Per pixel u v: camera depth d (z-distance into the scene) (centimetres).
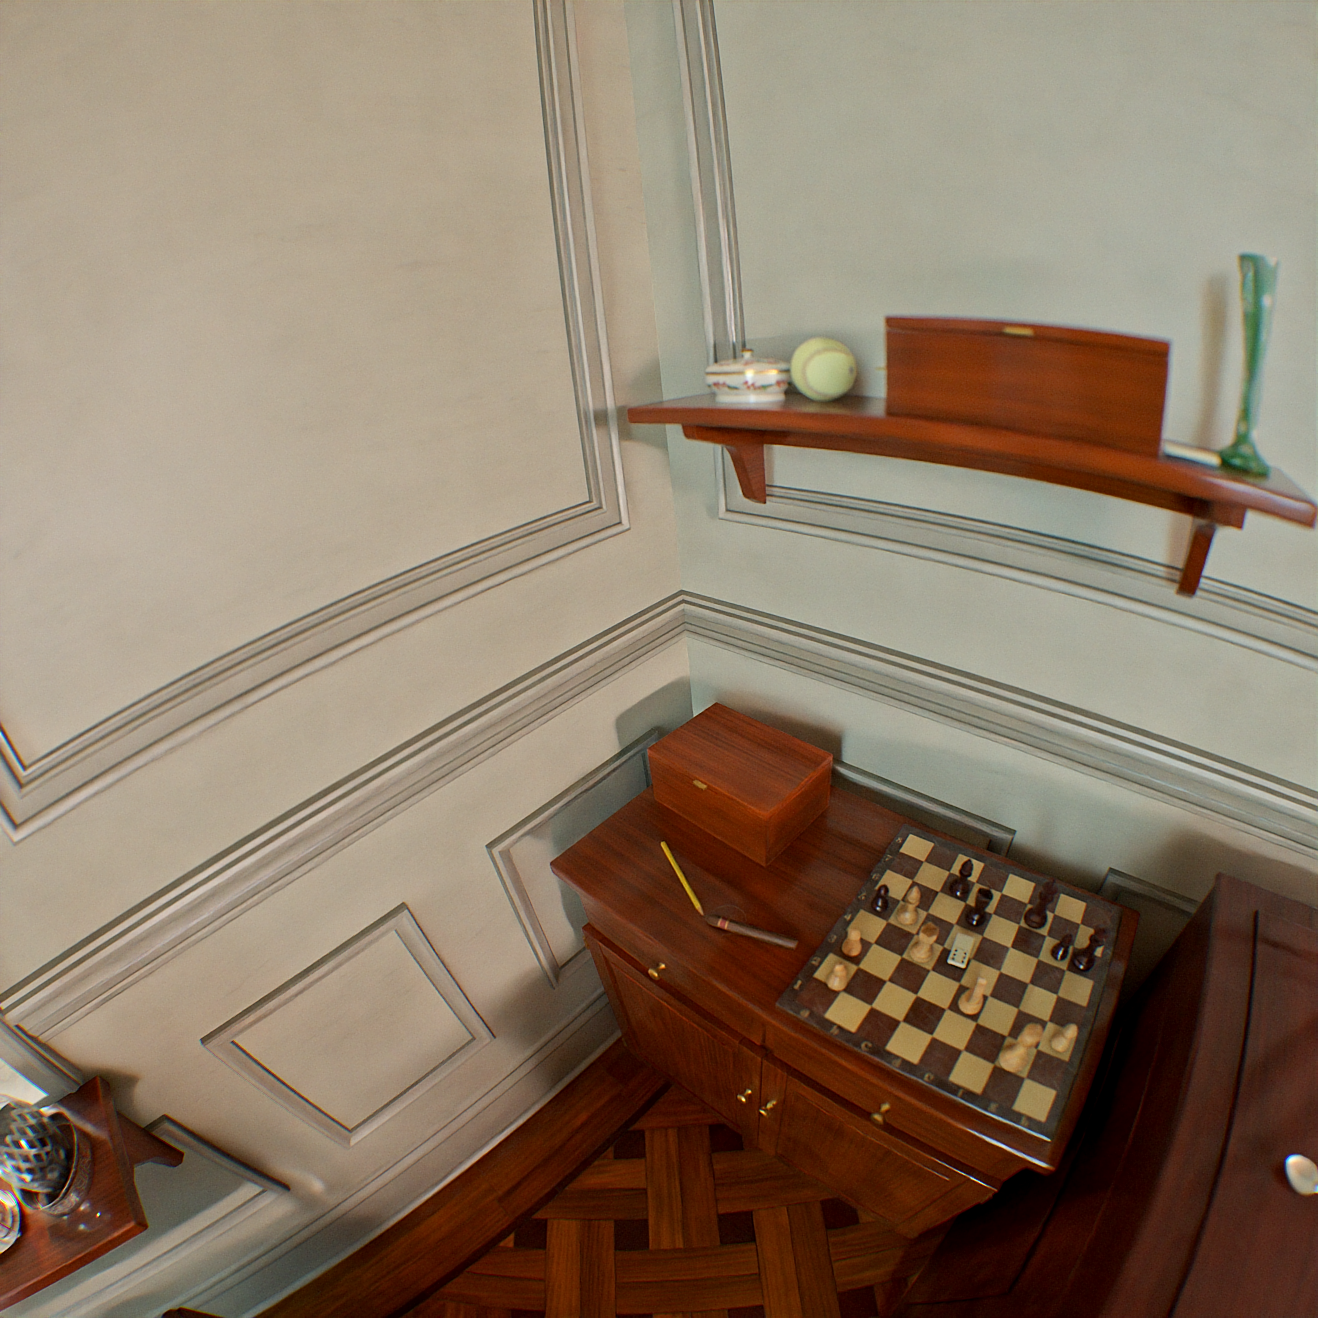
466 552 75.3
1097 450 38.9
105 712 44.9
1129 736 64.0
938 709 83.8
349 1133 81.0
